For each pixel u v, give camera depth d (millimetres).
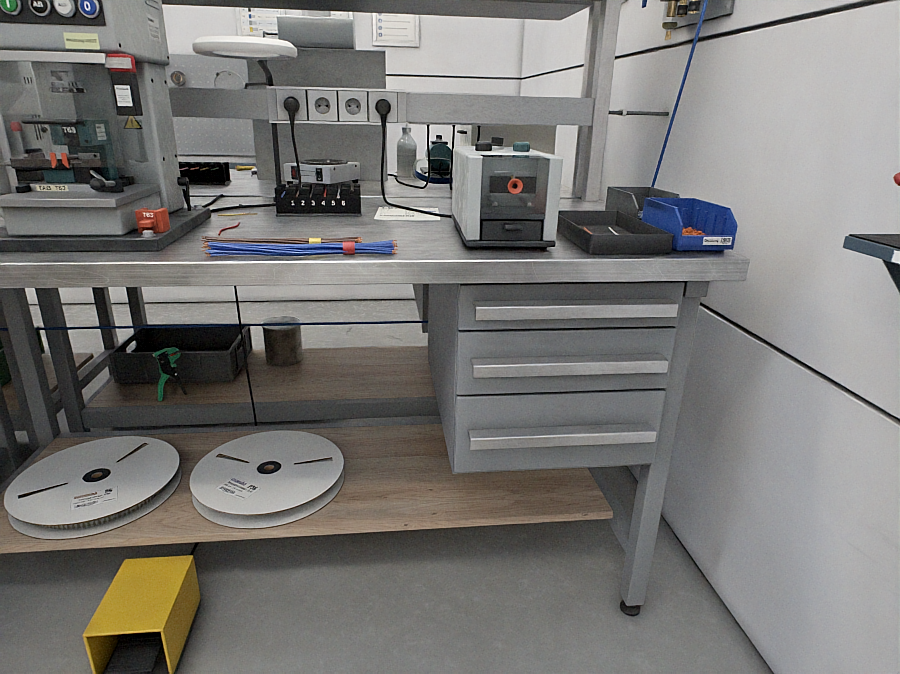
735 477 1373
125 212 992
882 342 963
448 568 1530
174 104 1468
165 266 916
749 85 1290
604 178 2124
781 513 1216
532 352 1091
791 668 1197
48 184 1005
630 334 1100
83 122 939
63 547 1308
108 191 1016
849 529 1039
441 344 1340
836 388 1065
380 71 1916
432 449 1694
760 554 1287
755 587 1307
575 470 1609
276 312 3424
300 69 1888
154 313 3363
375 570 1518
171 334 2289
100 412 1866
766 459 1260
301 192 1310
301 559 1550
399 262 955
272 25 3074
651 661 1281
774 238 1220
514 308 1018
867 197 986
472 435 1117
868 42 977
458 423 1128
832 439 1074
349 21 1869
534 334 1078
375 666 1256
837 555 1068
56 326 1746
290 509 1422
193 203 1475
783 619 1217
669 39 1476
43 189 1006
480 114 1557
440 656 1282
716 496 1453
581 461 1192
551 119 1582
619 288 1063
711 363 1462
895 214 933
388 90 1465
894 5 927
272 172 1992
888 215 946
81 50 923
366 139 1987
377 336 3094
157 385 2045
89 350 2838
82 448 1584
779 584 1227
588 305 1034
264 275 938
